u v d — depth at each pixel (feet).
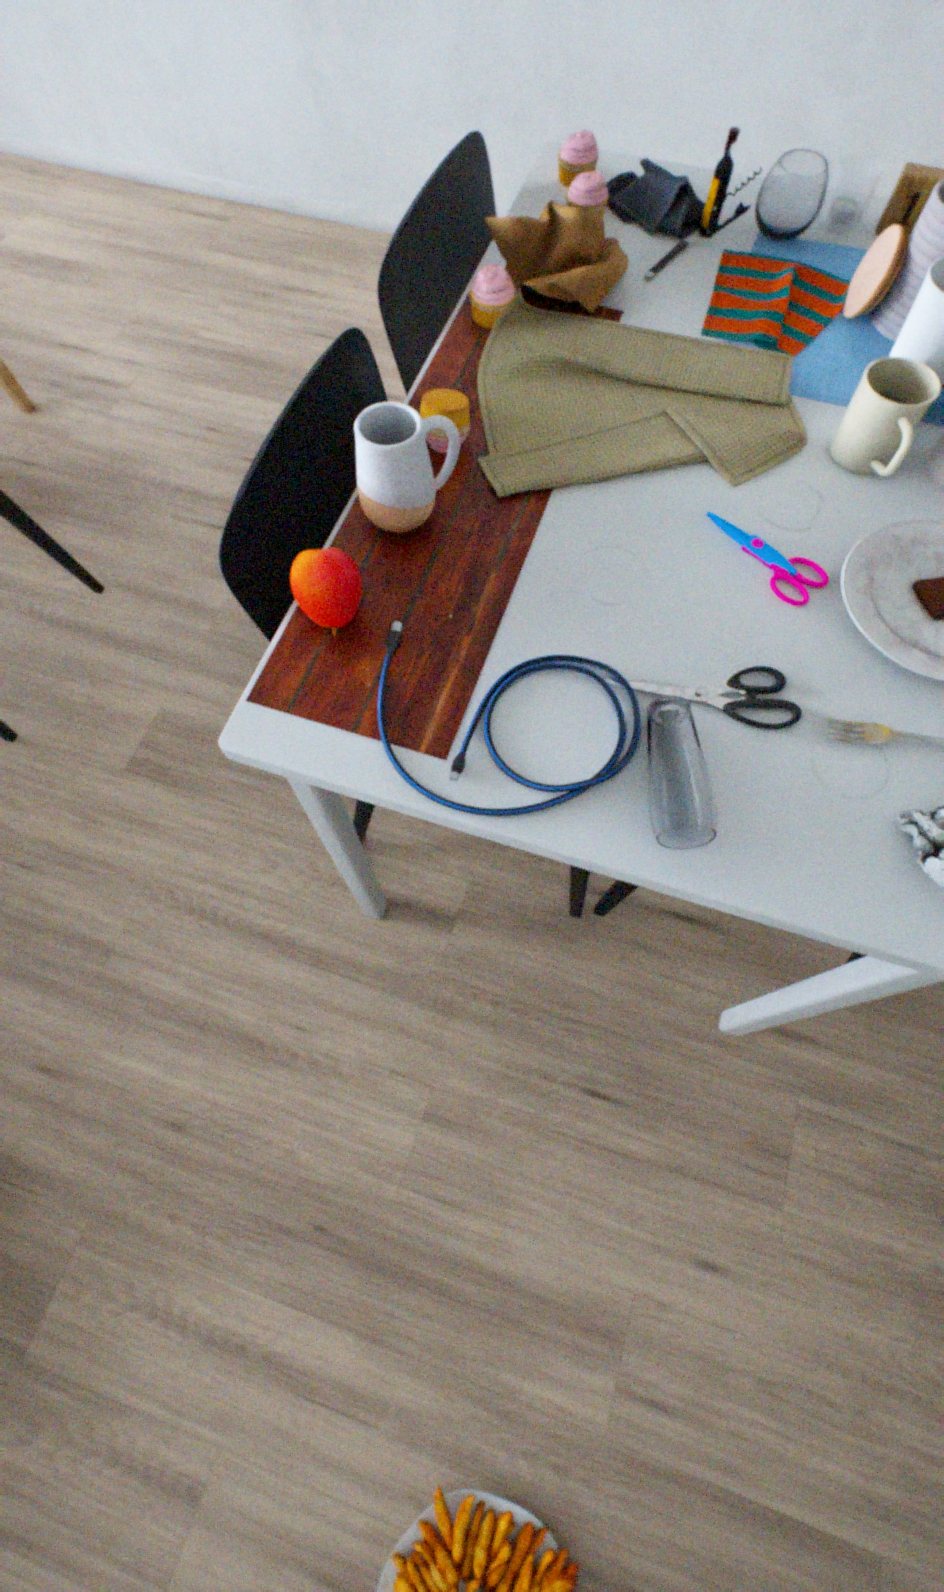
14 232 7.590
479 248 3.773
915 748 2.312
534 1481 3.452
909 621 2.493
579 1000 4.375
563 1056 4.243
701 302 3.242
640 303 3.239
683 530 2.688
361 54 6.380
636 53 5.810
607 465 2.784
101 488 6.103
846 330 3.155
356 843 3.459
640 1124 4.092
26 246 7.492
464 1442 3.511
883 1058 4.235
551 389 2.987
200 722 5.167
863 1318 3.717
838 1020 4.324
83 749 5.078
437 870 4.714
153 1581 3.314
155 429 6.395
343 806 3.083
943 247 2.786
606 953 4.492
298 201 7.602
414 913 4.596
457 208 3.512
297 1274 3.794
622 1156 4.025
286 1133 4.072
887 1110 4.120
